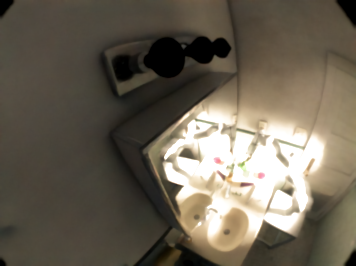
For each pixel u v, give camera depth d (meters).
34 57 0.110
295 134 0.874
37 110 0.149
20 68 0.093
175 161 0.287
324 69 0.428
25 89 0.117
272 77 0.791
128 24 0.234
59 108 0.186
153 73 0.310
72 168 0.232
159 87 0.378
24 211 0.125
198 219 0.603
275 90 0.831
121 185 0.354
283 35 0.530
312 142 0.760
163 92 0.396
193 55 0.304
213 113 0.385
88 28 0.171
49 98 0.164
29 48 0.092
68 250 0.213
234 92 0.523
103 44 0.213
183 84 0.461
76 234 0.243
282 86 0.771
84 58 0.194
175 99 0.364
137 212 0.435
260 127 1.073
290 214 0.792
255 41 0.707
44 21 0.088
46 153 0.178
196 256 1.300
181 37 0.345
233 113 0.574
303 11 0.279
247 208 0.984
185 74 0.455
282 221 0.825
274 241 1.041
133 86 0.278
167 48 0.191
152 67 0.214
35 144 0.156
